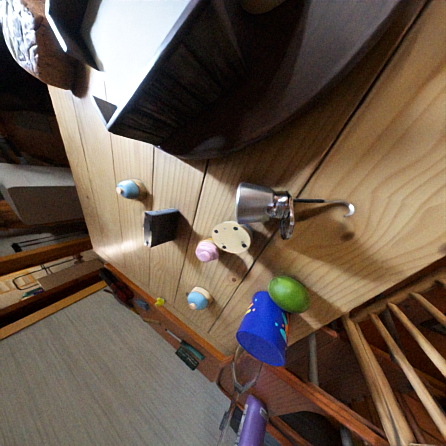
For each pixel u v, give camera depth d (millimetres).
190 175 286
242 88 160
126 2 138
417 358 866
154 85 136
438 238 153
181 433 654
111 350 867
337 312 238
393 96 135
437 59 118
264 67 145
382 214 168
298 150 185
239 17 140
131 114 164
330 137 166
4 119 3275
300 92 138
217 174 256
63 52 305
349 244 195
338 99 152
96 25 164
